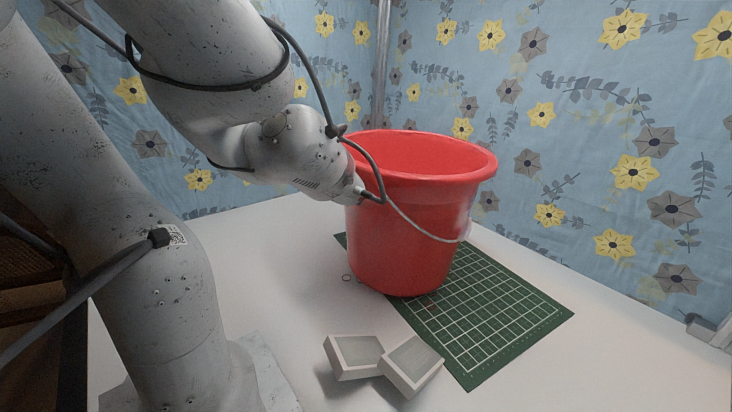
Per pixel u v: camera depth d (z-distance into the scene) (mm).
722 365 481
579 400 416
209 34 185
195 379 262
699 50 461
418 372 399
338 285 592
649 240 565
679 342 517
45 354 1183
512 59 672
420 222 461
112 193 260
